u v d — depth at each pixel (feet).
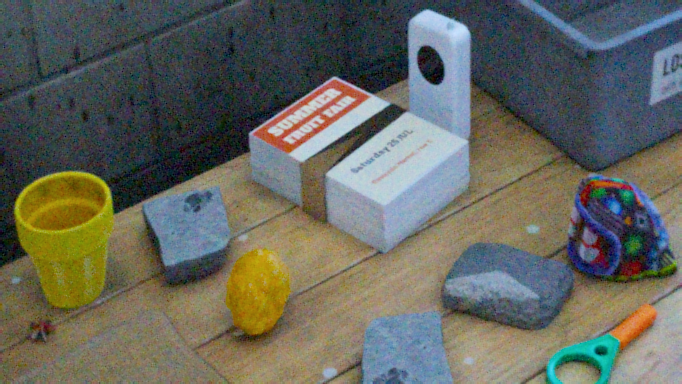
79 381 5.153
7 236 8.331
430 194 5.794
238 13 8.726
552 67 6.013
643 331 5.296
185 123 8.778
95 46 8.233
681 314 5.356
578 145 6.027
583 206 5.454
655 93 6.014
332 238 5.778
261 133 5.995
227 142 9.011
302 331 5.374
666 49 5.942
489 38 6.342
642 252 5.458
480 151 6.178
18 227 5.386
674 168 6.031
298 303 5.493
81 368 5.176
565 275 5.408
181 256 5.566
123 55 8.363
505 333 5.320
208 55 8.705
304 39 9.081
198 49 8.649
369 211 5.664
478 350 5.259
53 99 8.195
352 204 5.722
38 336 5.397
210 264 5.592
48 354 5.333
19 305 5.547
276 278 5.274
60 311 5.511
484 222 5.814
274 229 5.836
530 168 6.072
